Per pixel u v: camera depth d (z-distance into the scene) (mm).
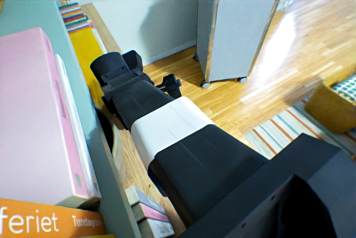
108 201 157
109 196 159
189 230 62
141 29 1500
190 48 1892
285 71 1622
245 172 79
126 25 1412
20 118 154
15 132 146
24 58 201
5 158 134
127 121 152
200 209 72
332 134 1251
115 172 179
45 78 180
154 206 314
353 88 1169
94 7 1133
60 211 102
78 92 233
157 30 1583
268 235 89
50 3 382
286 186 69
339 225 66
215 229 60
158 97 167
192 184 82
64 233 96
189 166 91
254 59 1345
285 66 1657
